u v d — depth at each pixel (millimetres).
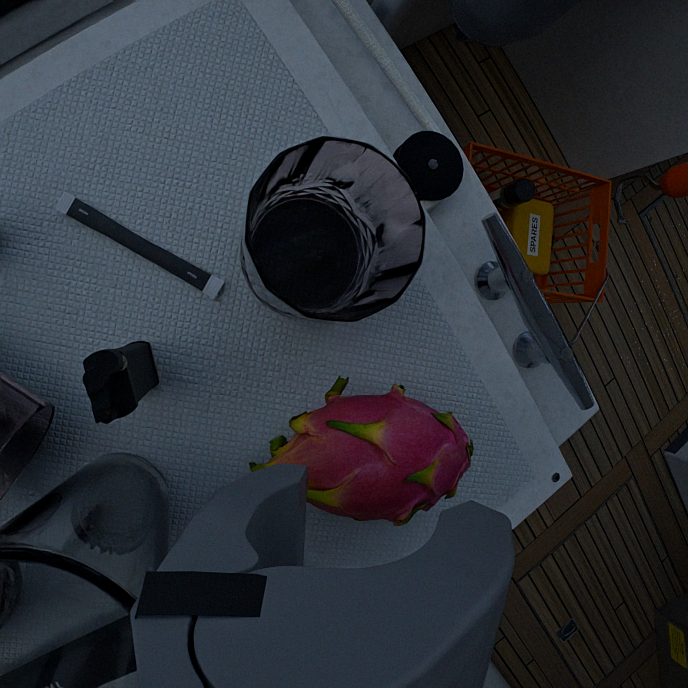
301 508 179
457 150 326
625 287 1357
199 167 274
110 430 271
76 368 265
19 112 249
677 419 1438
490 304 370
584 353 1333
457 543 128
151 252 265
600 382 1353
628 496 1409
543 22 609
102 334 268
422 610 99
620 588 1431
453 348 316
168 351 277
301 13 325
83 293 264
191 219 275
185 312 277
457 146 357
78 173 259
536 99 1238
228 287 282
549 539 1348
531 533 1331
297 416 273
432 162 320
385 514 240
